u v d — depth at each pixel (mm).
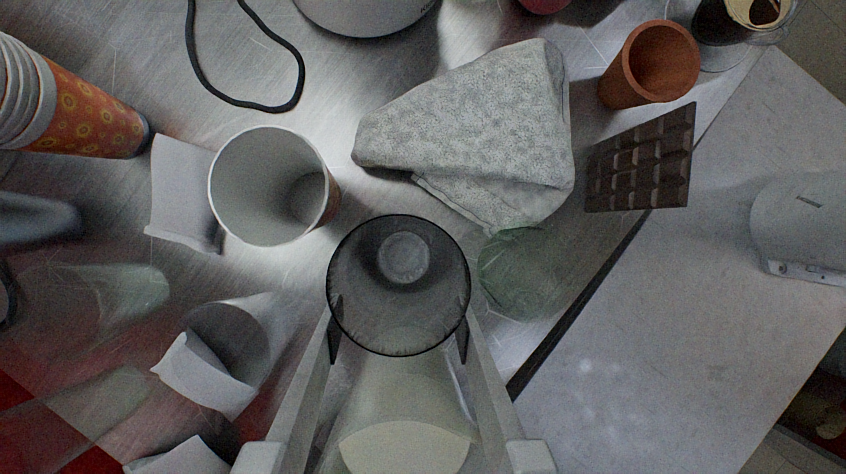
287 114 311
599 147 296
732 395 490
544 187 291
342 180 314
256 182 254
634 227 491
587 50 312
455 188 296
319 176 310
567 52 311
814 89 472
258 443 94
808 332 488
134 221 314
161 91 309
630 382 487
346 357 322
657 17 311
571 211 318
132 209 313
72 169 311
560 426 489
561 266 320
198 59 308
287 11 307
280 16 307
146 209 313
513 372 324
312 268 317
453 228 317
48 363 319
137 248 315
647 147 231
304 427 117
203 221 288
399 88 311
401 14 276
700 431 492
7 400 388
